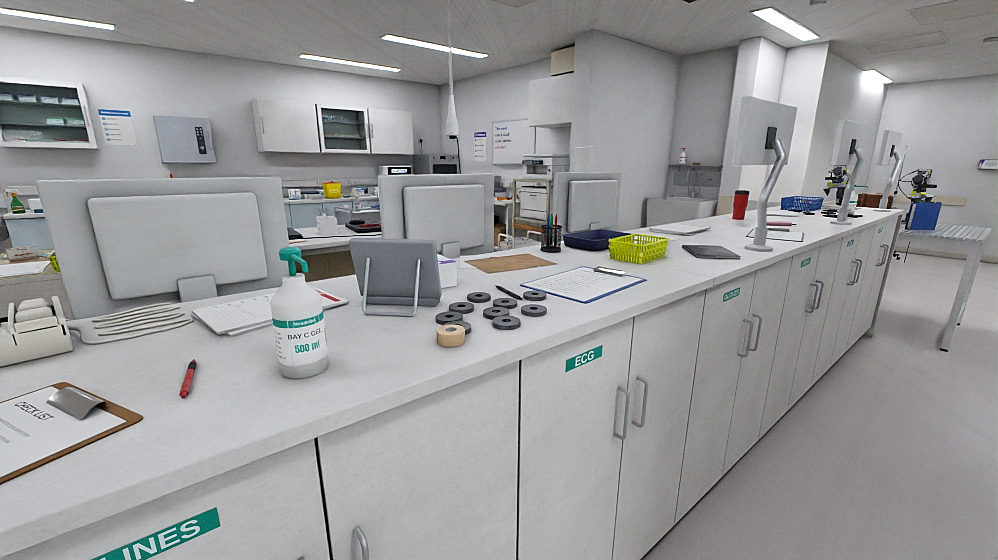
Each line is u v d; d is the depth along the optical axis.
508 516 0.924
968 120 6.161
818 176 5.432
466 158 6.758
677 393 1.352
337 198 5.792
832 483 1.916
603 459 1.138
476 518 0.859
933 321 3.901
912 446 2.170
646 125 4.870
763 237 1.695
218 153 5.280
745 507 1.779
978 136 6.114
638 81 4.612
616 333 1.050
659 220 5.002
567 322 0.928
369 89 6.284
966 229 3.569
